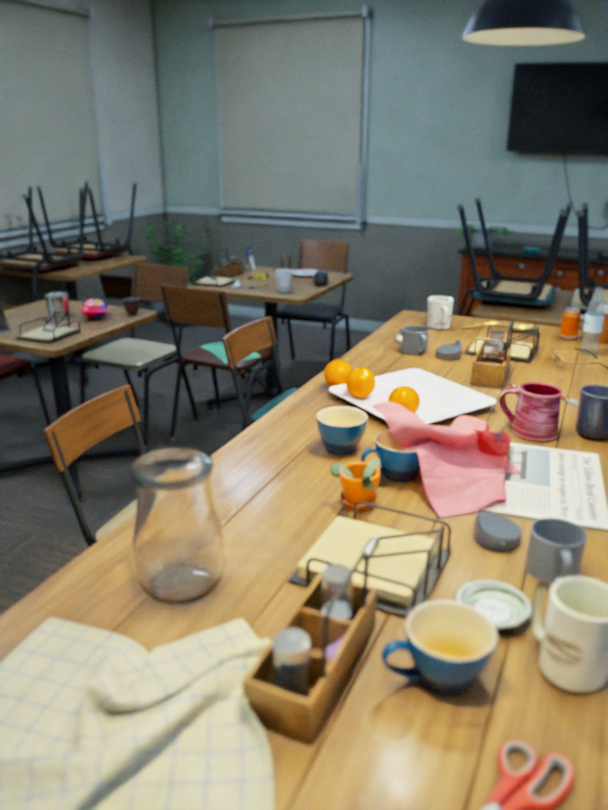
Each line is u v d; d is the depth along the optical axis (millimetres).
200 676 779
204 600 940
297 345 5268
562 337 2162
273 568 1011
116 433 3702
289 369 4727
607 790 659
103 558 1032
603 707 760
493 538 1048
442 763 692
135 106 5454
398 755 702
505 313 3181
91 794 653
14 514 2902
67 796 629
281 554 1045
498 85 4596
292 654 707
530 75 4420
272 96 5237
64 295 3021
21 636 867
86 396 4225
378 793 660
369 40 4823
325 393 1699
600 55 4285
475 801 651
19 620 896
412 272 5308
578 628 745
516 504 1179
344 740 720
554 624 771
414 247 5233
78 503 1598
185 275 3623
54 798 631
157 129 5761
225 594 953
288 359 4938
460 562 1027
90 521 2855
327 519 1142
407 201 5132
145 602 935
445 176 4953
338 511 1167
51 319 3020
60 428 1579
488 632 789
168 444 3574
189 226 5998
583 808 641
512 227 4877
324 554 1001
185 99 5591
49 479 3202
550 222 4765
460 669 735
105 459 3404
